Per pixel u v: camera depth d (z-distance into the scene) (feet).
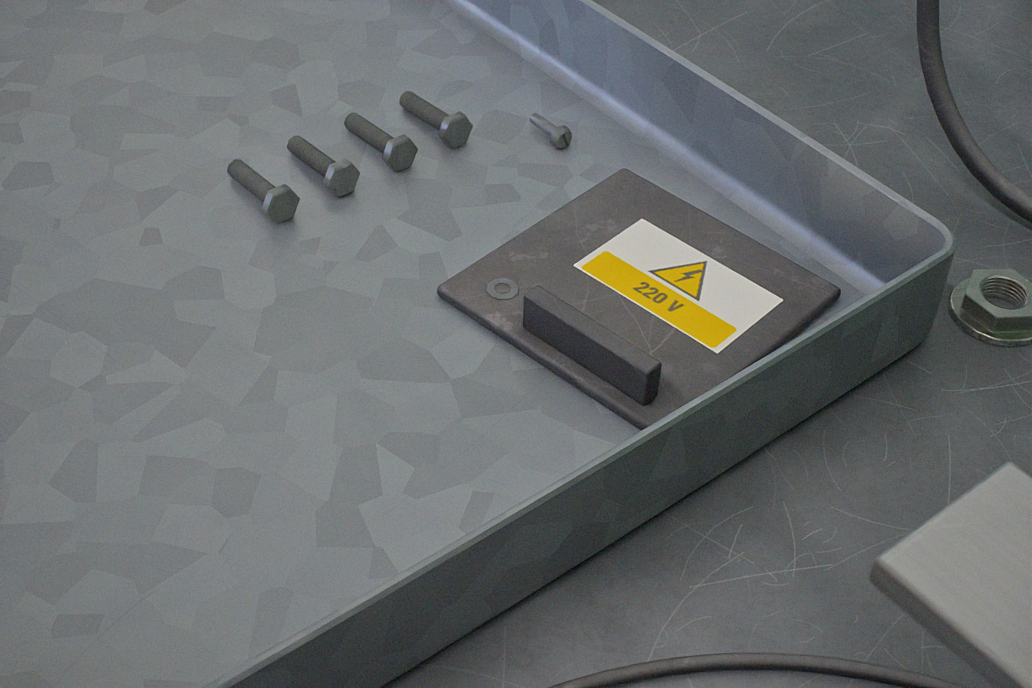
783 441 1.203
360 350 1.246
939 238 1.247
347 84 1.555
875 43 1.694
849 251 1.346
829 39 1.695
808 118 1.567
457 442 1.170
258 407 1.190
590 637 1.048
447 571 0.964
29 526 1.083
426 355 1.245
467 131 1.472
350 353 1.242
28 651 0.998
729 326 1.267
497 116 1.520
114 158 1.440
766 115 1.363
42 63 1.569
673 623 1.060
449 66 1.590
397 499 1.122
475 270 1.311
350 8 1.677
